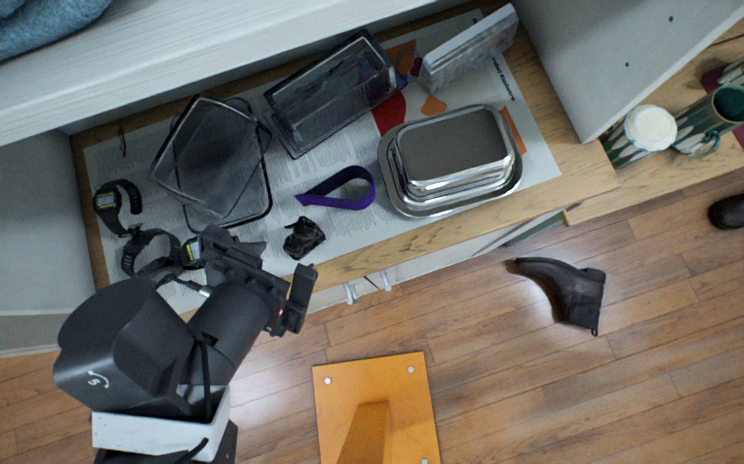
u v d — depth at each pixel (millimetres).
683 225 1265
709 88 862
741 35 892
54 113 165
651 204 1285
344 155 528
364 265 495
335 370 1222
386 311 1263
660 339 1198
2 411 1268
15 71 159
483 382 1202
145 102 546
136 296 236
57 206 492
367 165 523
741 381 1161
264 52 171
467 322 1241
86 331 221
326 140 534
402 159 456
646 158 839
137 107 550
